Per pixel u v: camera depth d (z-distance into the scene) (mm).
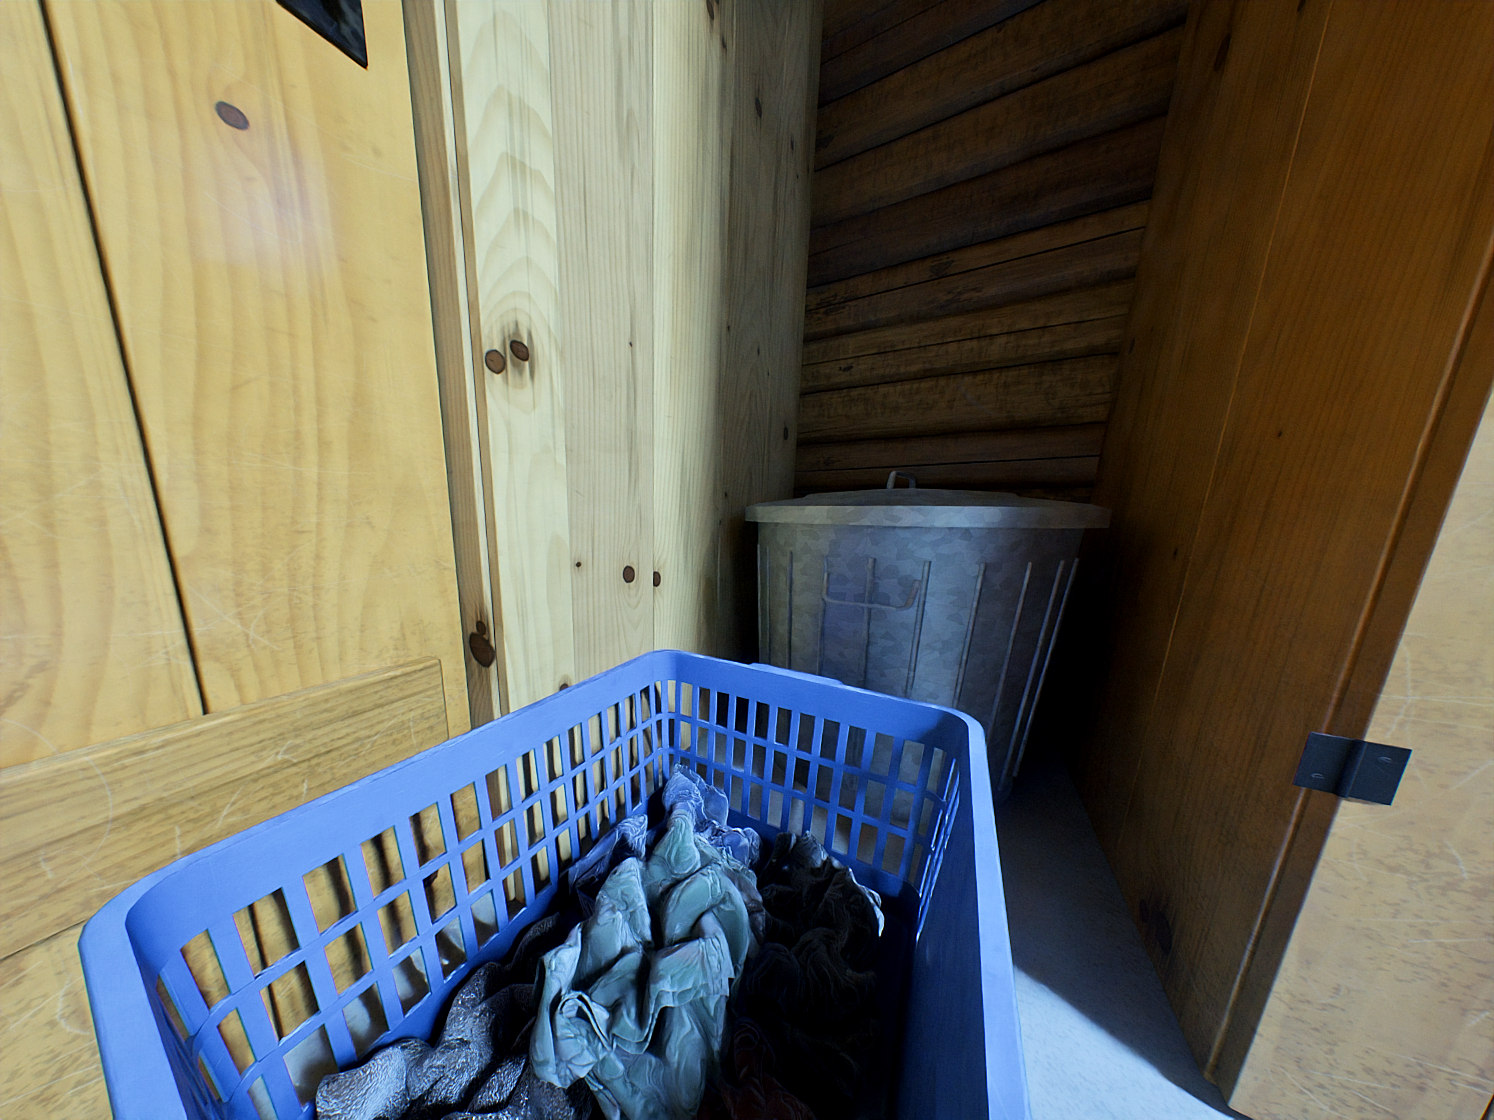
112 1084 130
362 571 316
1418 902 227
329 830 257
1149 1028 333
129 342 218
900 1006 342
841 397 940
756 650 941
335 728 298
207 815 249
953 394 834
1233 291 401
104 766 216
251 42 240
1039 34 696
